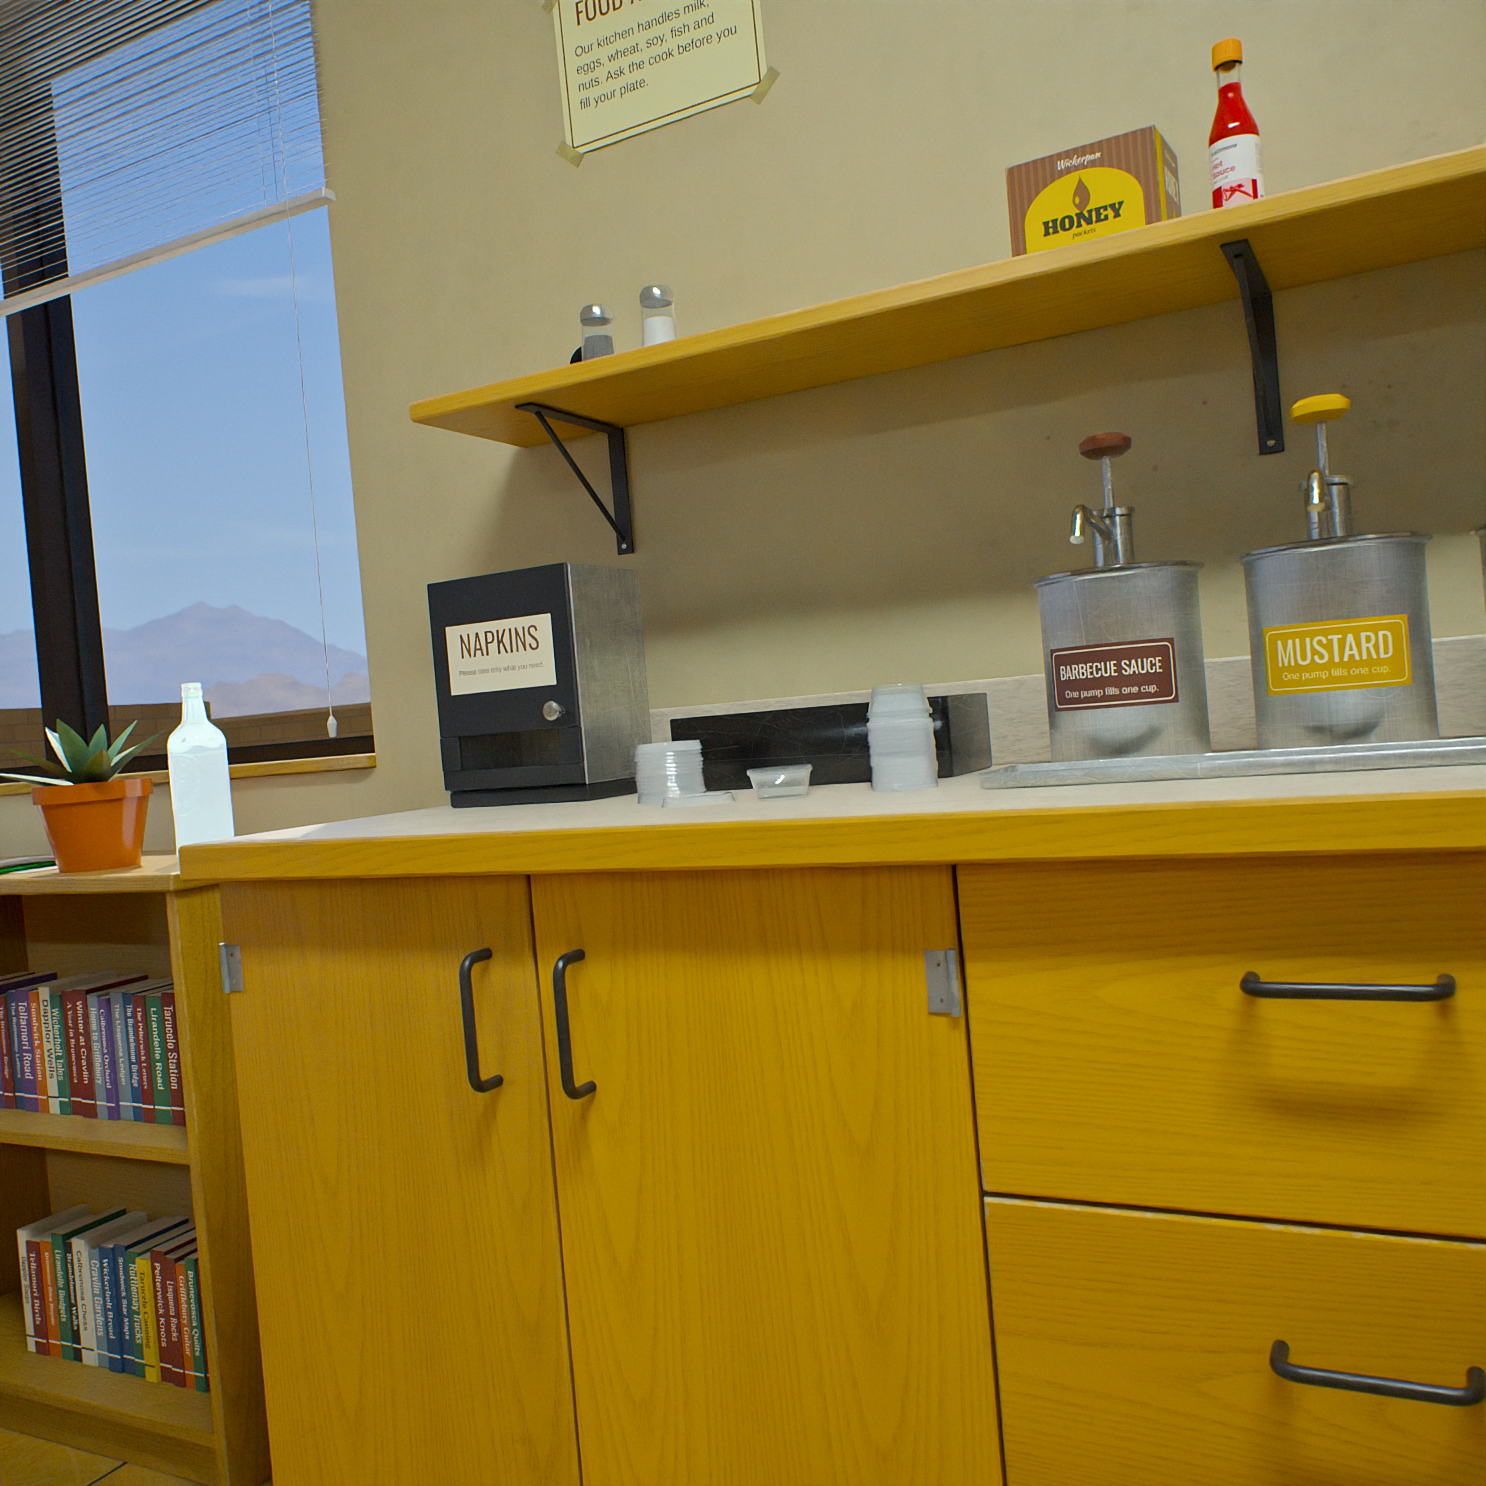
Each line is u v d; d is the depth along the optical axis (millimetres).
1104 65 1471
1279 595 1174
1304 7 1375
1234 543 1434
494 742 1685
